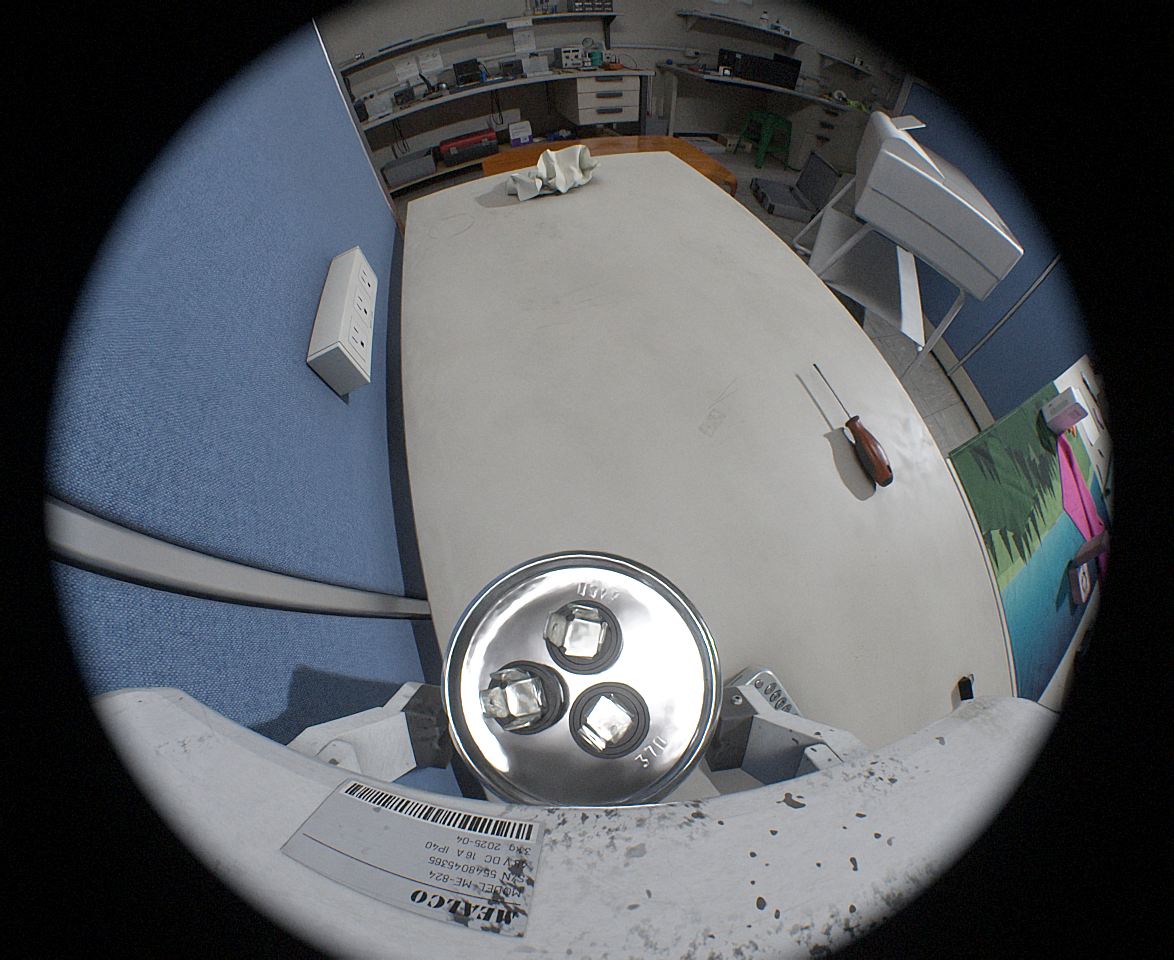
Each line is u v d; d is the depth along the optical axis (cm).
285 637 13.7
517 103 167.0
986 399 97.2
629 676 7.6
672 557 27.6
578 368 34.5
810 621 24.7
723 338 35.2
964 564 24.3
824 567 26.2
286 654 13.3
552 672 7.5
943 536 25.7
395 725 6.6
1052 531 22.8
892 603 24.3
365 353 26.4
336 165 27.9
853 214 131.1
